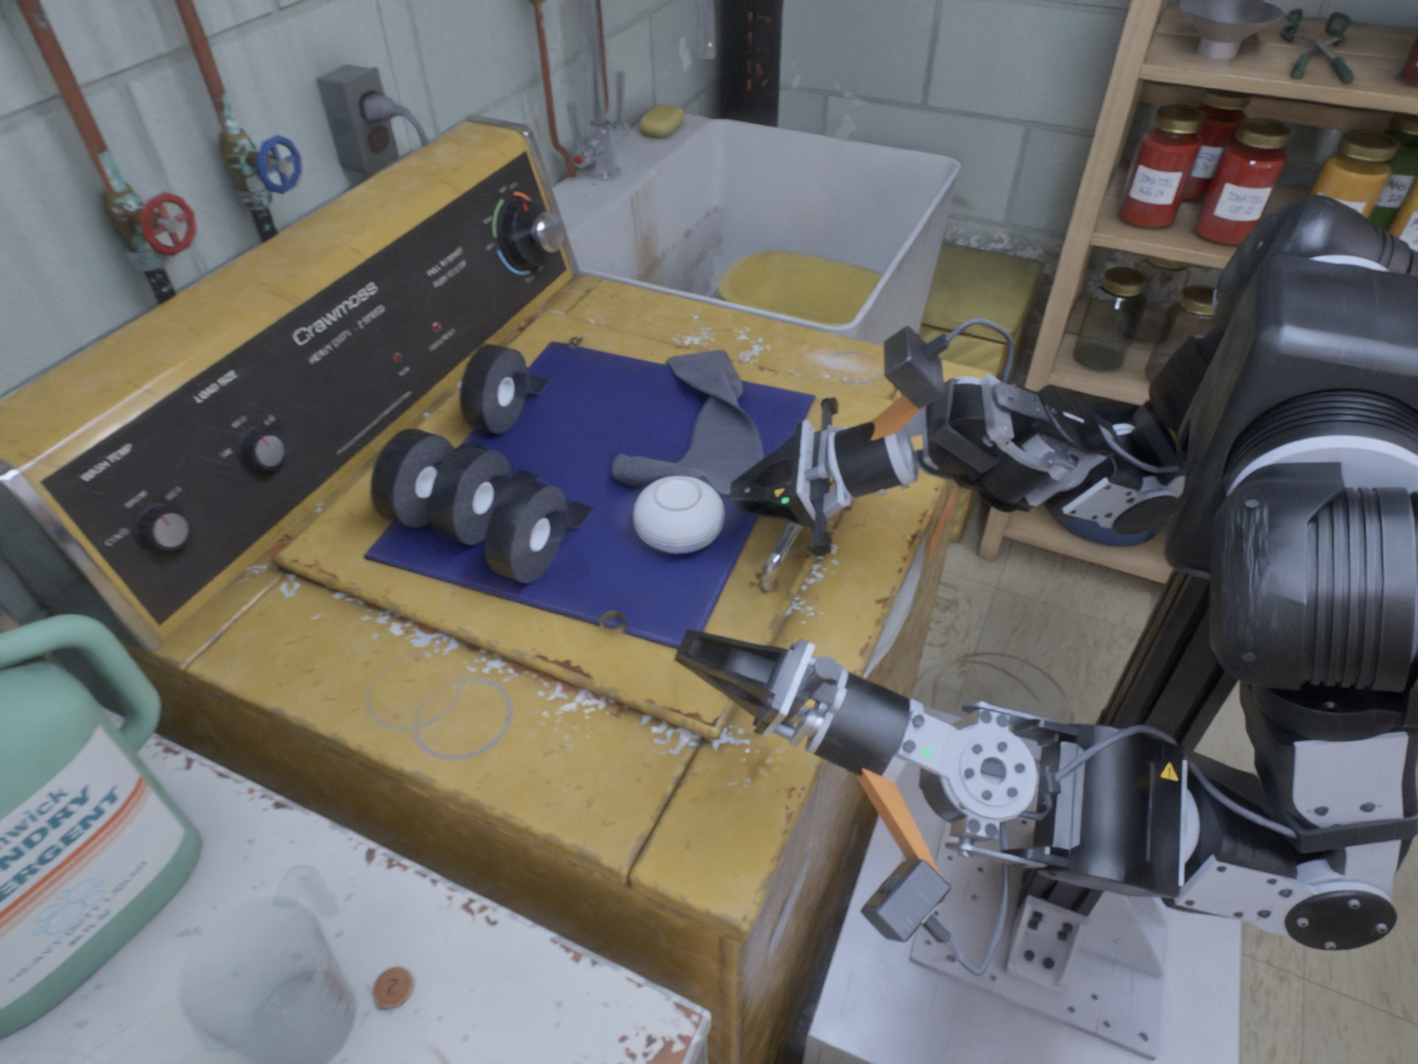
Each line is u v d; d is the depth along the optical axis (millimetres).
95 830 548
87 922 568
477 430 947
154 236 847
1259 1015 1418
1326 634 432
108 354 774
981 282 1868
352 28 1084
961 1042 961
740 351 1076
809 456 763
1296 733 491
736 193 1778
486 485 819
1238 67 1349
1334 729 476
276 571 838
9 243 819
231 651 774
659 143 1634
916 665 1353
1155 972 987
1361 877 538
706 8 1295
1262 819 527
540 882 716
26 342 856
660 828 656
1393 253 620
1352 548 425
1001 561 2094
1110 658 1898
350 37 1085
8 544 748
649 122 1632
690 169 1683
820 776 738
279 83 1017
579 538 835
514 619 774
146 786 581
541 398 984
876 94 1875
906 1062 949
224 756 872
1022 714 581
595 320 1127
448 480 776
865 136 1939
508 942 601
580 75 1521
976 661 1897
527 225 1086
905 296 1482
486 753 701
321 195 1114
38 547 722
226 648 776
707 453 910
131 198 860
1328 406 495
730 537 833
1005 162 1851
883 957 1022
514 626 769
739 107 1824
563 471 900
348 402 920
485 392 886
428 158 1045
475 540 820
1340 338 495
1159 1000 978
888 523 871
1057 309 1656
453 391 1028
